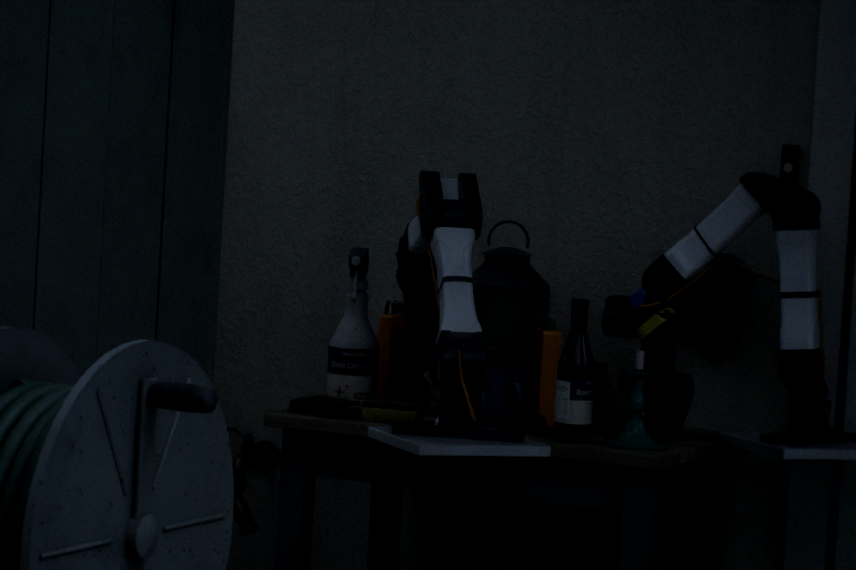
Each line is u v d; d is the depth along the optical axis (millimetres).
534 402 4208
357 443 4097
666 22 4328
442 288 3872
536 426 4168
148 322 2829
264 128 4661
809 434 3998
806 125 4227
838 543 4188
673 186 4328
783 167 4227
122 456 2388
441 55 4507
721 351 4297
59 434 2282
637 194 4356
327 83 4605
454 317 3827
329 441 4118
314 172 4619
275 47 4648
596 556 4400
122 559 2402
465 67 4488
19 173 2568
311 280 4626
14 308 2578
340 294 4601
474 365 3792
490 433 3775
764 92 4257
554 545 4433
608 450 3882
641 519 3882
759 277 4266
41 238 2613
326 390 4285
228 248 4698
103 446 2354
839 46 4178
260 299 4672
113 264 2751
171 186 2850
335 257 4604
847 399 4178
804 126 4228
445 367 3785
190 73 2871
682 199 4321
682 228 4322
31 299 2606
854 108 4170
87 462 2330
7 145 2544
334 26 4596
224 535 2587
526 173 4442
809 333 4001
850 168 4174
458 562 4512
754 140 4266
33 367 2524
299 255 4635
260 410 4676
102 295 2734
